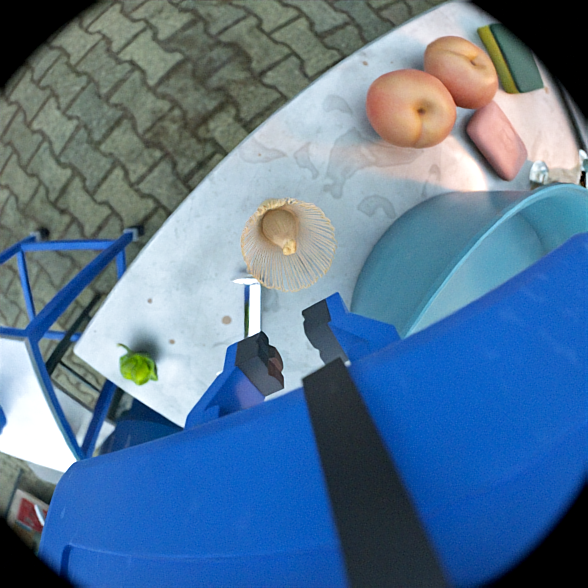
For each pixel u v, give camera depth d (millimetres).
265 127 256
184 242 295
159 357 350
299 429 58
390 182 292
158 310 323
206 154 959
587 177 224
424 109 201
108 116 831
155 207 1016
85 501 68
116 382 359
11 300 1062
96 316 317
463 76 182
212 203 282
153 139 904
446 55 180
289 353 368
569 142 275
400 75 192
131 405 968
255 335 115
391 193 298
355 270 332
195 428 75
